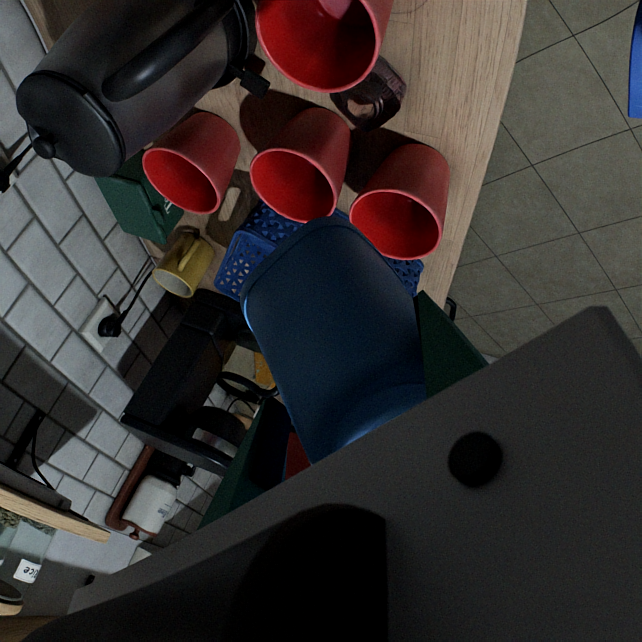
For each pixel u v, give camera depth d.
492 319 2.298
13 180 0.645
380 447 0.067
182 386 0.963
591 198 1.545
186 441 0.901
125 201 0.745
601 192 1.509
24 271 0.739
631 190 1.450
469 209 0.599
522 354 0.059
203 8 0.363
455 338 0.103
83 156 0.425
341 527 0.052
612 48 1.110
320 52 0.437
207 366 1.048
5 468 0.571
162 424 0.932
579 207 1.595
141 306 1.067
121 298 0.993
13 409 0.793
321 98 0.546
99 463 1.090
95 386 0.999
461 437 0.055
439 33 0.433
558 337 0.057
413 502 0.057
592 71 1.193
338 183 0.529
